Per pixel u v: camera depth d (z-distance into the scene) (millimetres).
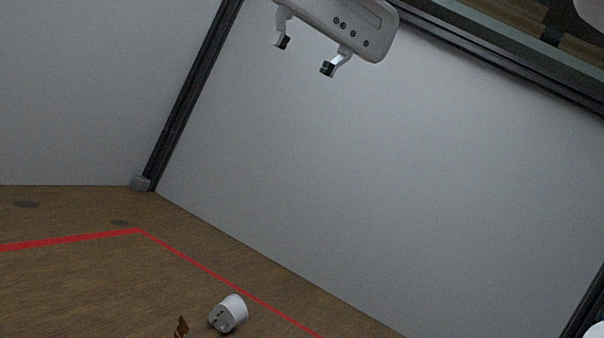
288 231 1522
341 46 709
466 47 1373
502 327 1419
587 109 1348
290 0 631
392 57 1450
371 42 705
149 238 1223
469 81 1414
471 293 1431
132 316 865
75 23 1066
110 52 1196
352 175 1481
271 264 1490
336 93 1482
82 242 1031
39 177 1187
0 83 978
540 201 1390
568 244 1380
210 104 1553
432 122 1435
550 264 1390
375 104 1463
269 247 1534
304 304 1316
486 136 1410
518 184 1399
